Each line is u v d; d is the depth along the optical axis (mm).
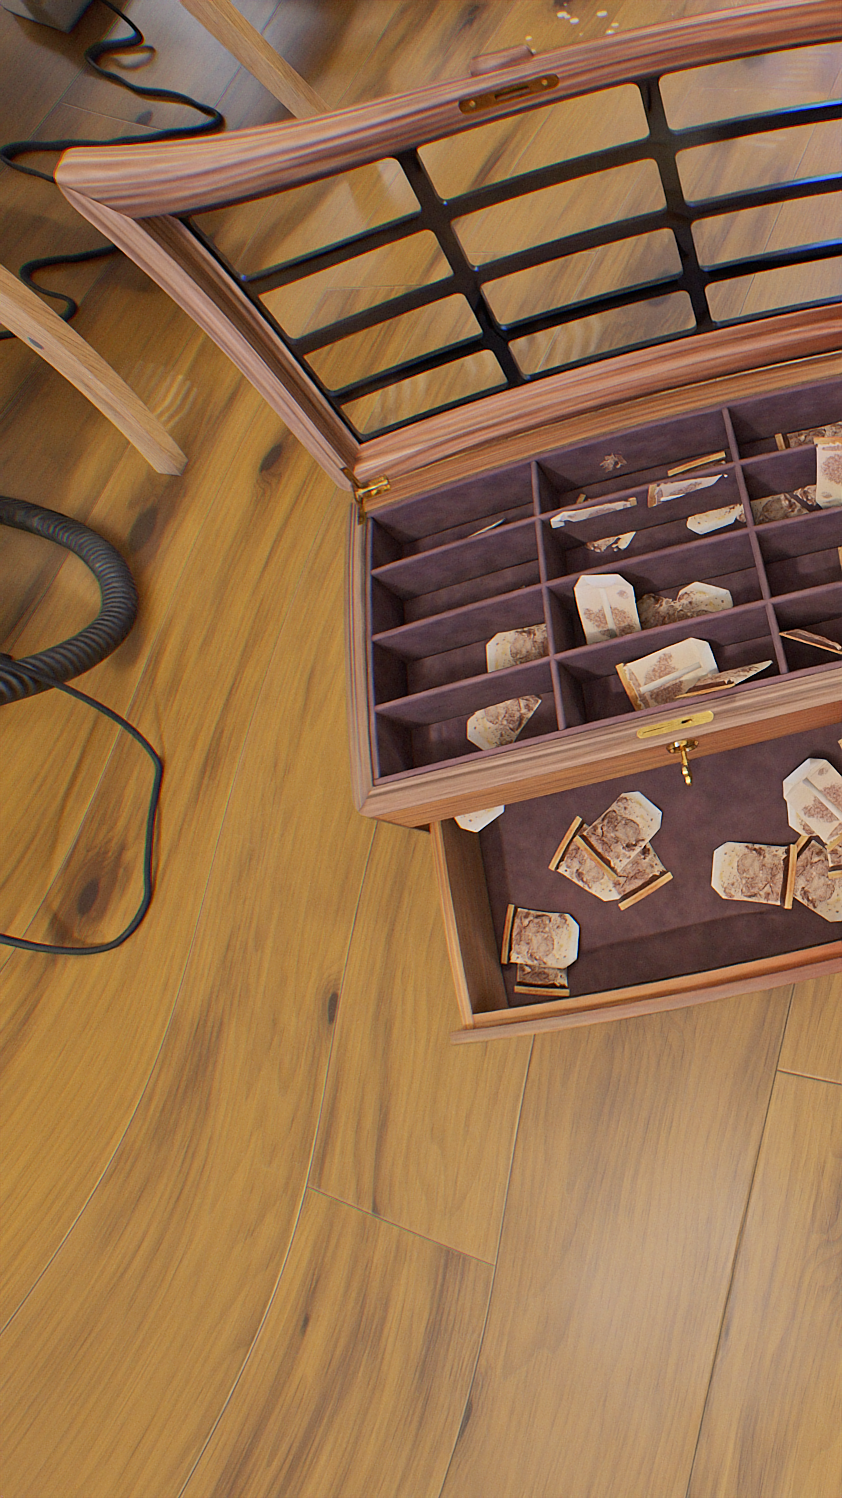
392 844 586
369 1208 503
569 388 506
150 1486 461
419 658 527
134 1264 494
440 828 506
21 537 686
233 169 297
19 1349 485
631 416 519
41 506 697
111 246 797
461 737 512
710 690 460
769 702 462
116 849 587
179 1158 513
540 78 303
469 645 530
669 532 549
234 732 616
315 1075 533
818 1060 539
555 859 558
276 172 302
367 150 306
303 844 587
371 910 571
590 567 543
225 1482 458
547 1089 534
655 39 301
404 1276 489
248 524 677
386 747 474
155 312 773
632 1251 499
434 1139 521
